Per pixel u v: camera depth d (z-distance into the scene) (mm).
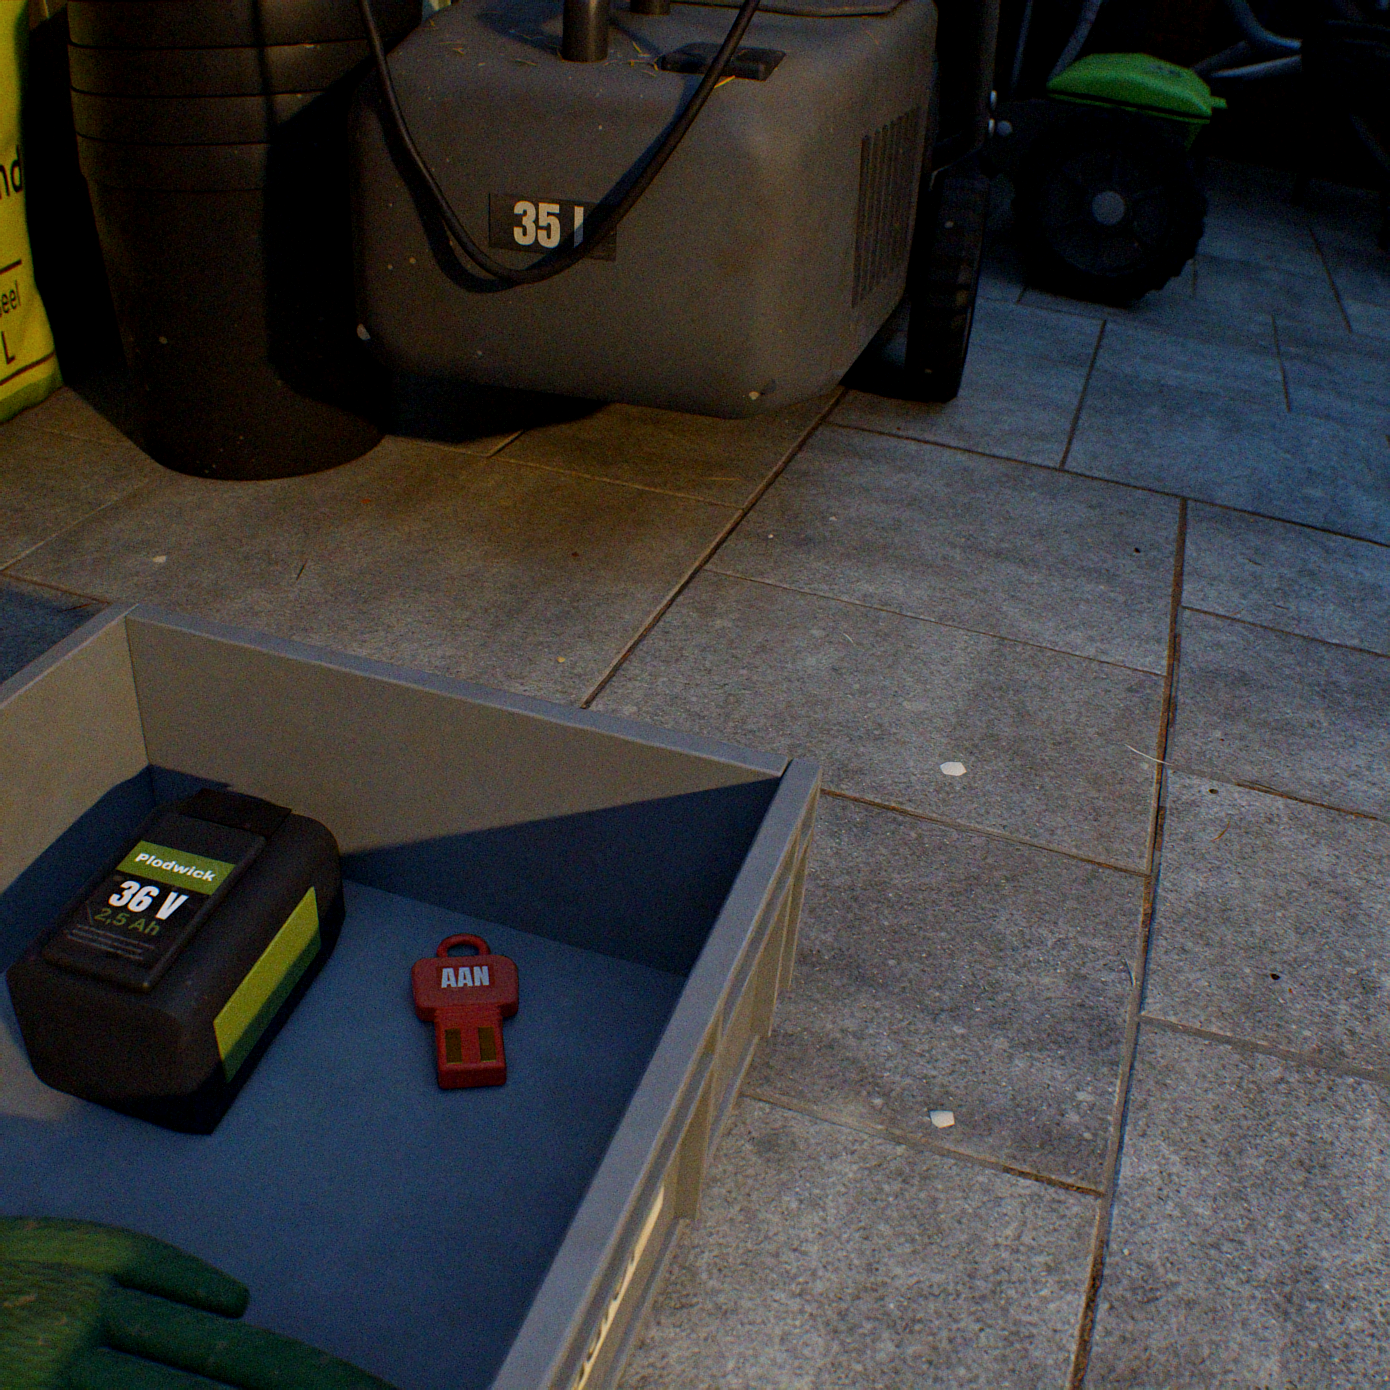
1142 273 1475
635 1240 334
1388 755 729
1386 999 559
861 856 630
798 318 714
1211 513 1008
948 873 623
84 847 542
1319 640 843
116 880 460
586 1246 304
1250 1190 470
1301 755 724
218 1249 409
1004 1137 490
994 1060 524
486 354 743
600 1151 456
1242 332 1476
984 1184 471
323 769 541
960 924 593
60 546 850
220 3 749
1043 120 1475
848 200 747
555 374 743
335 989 513
